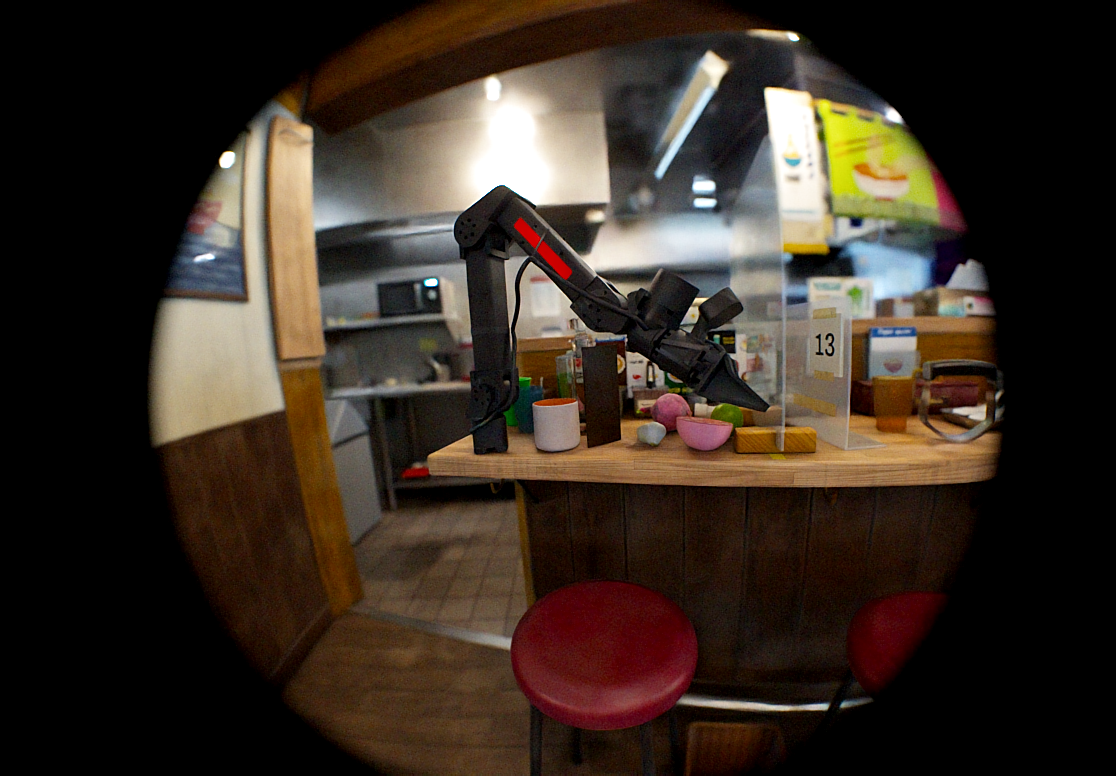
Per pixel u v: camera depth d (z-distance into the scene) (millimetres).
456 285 2877
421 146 2097
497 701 1059
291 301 1274
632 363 926
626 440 663
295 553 1262
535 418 623
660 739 901
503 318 619
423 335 2922
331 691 1057
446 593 1617
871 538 788
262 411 1175
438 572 1784
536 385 1009
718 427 543
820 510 811
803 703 740
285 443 1279
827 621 843
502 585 1665
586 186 2175
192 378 888
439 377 2526
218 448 971
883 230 2617
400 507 2587
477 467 626
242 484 1053
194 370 897
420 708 1026
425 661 1223
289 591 1195
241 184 1036
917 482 452
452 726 967
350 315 2874
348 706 1005
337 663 1188
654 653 528
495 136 2109
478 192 2155
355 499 2110
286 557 1211
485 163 2131
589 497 956
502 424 643
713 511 877
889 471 461
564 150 2138
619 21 1070
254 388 1143
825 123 1612
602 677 491
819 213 1712
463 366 2527
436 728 957
